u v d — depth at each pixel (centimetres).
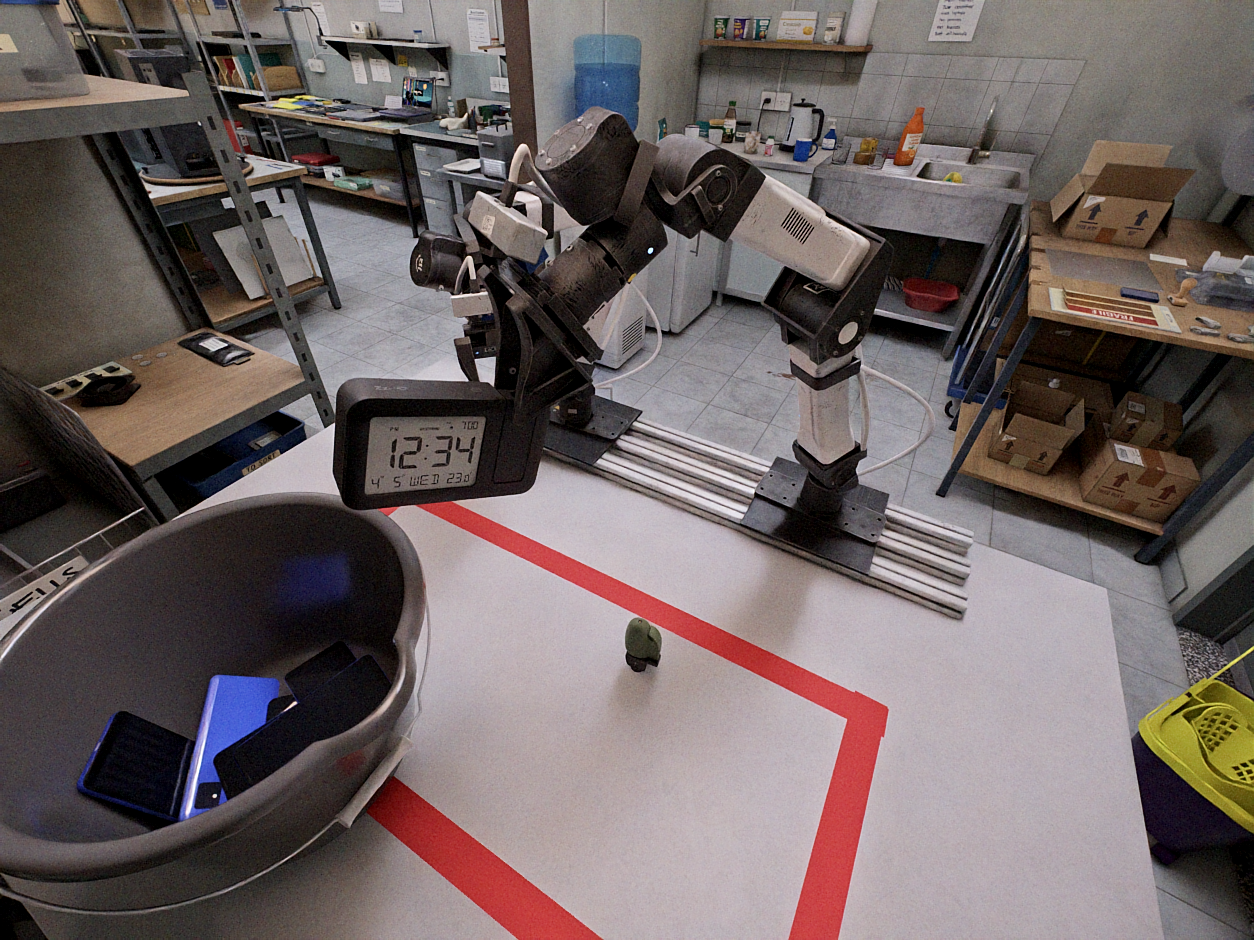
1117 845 57.5
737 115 331.7
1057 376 250.2
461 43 400.1
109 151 116.8
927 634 76.1
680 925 51.8
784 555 86.6
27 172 109.2
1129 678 156.8
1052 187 277.6
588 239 46.1
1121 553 192.7
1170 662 160.9
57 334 120.7
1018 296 207.9
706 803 59.6
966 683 70.7
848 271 56.4
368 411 41.2
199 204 262.6
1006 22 255.6
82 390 114.6
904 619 77.9
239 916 51.9
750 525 86.6
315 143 535.1
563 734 64.9
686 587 81.5
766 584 82.2
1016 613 79.1
